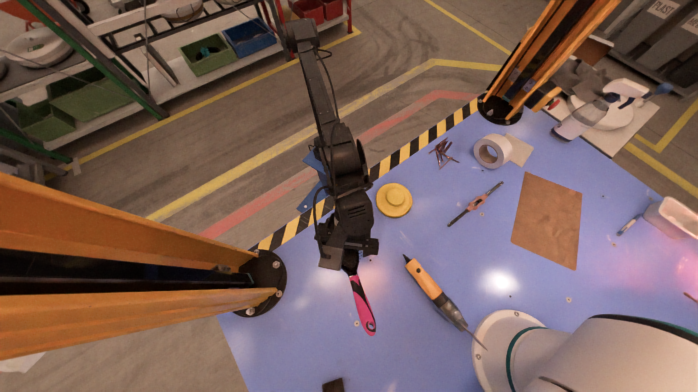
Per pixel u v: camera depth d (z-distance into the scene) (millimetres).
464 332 587
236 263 606
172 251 392
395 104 2006
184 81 1919
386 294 624
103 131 1866
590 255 671
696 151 1815
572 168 796
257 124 1903
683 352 280
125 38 2383
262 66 2205
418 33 2438
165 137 1843
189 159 1756
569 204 737
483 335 568
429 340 579
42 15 1168
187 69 1981
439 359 563
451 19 2551
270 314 602
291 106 1989
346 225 366
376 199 729
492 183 770
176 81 1918
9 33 2421
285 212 1579
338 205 351
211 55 1880
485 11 2623
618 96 663
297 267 653
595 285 636
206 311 369
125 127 1885
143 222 296
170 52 2289
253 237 1504
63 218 234
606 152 874
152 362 1216
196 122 1910
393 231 698
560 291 629
